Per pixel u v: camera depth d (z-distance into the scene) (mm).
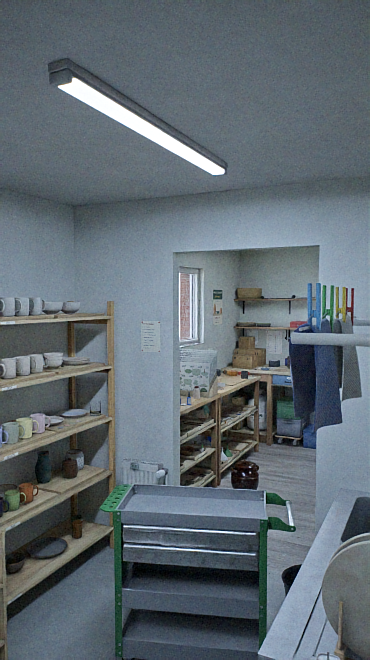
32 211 3290
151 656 2365
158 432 3458
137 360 3498
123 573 2490
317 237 2910
